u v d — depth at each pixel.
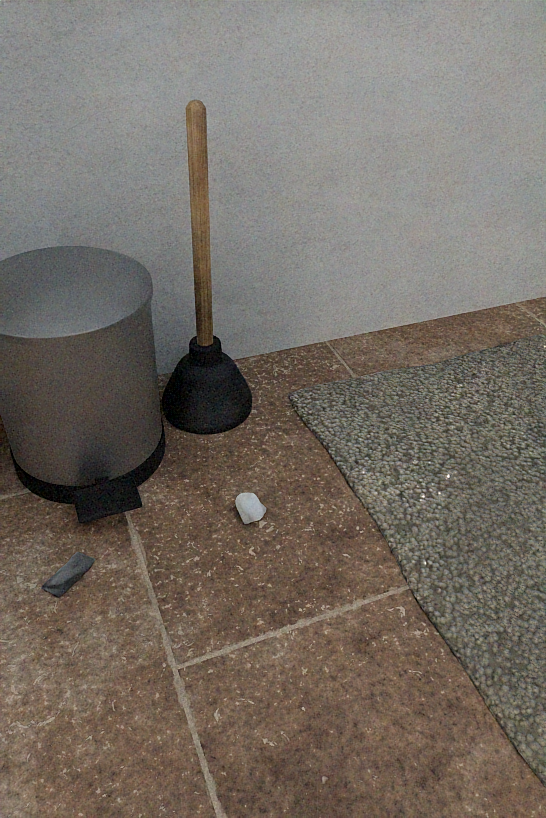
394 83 0.890
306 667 0.662
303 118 0.871
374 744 0.606
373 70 0.867
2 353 0.685
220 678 0.650
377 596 0.733
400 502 0.836
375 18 0.827
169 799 0.564
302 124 0.875
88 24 0.713
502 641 0.688
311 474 0.876
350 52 0.841
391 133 0.934
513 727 0.617
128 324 0.707
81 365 0.693
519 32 0.915
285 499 0.840
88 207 0.834
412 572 0.752
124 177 0.828
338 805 0.565
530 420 0.974
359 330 1.144
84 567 0.744
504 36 0.910
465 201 1.060
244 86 0.816
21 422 0.748
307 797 0.569
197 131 0.718
